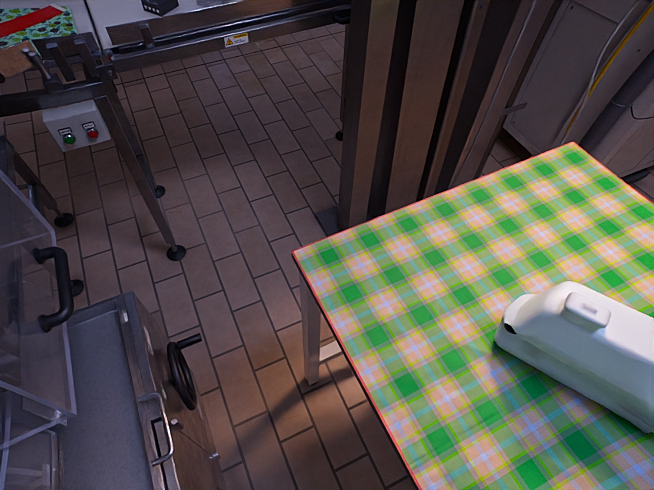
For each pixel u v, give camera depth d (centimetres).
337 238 86.3
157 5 118.2
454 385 69.4
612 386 61.7
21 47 102.0
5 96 107.5
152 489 67.9
